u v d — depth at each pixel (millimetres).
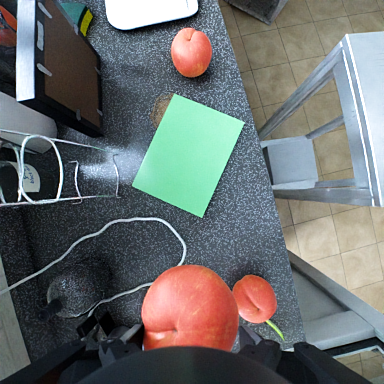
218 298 113
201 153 334
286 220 1219
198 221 343
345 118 350
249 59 1243
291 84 1230
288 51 1233
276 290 336
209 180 333
